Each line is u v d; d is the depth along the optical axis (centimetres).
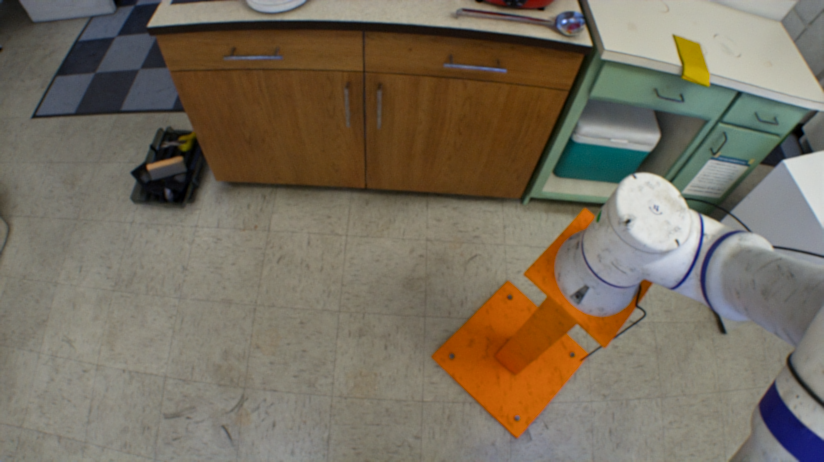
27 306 165.8
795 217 129.7
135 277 176.0
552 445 157.1
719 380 168.8
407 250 188.2
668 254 78.5
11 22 249.0
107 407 152.0
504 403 162.3
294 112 150.8
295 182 186.5
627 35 122.1
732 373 170.2
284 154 170.7
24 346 158.2
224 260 181.9
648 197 80.4
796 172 128.5
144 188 183.4
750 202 150.0
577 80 139.2
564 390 166.3
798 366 29.8
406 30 118.0
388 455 153.7
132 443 147.3
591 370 170.0
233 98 144.7
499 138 158.7
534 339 137.2
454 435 157.8
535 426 160.1
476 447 156.2
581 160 182.4
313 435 155.2
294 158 172.7
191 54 127.4
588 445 157.2
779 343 176.7
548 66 128.9
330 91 142.2
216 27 116.2
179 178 185.6
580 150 176.8
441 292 181.2
